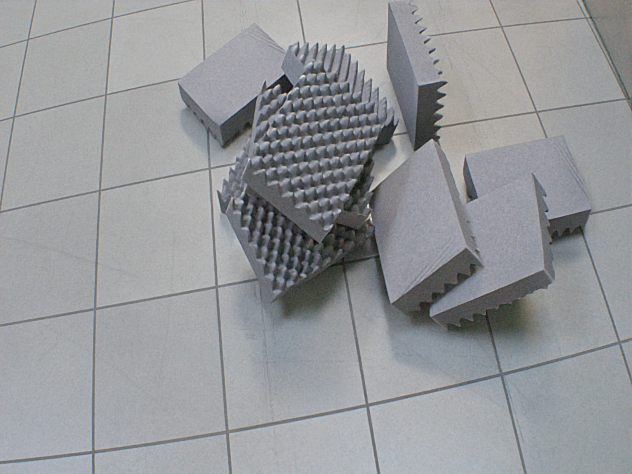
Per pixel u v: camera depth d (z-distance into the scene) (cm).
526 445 87.8
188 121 120.3
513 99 119.1
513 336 96.1
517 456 87.1
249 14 134.0
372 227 101.3
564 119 116.3
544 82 121.0
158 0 138.4
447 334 96.9
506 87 120.6
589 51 124.9
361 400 92.7
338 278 102.6
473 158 106.1
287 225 98.1
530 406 90.5
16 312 102.3
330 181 90.4
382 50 126.7
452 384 93.0
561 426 88.7
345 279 102.4
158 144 118.0
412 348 96.2
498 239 91.1
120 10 137.8
